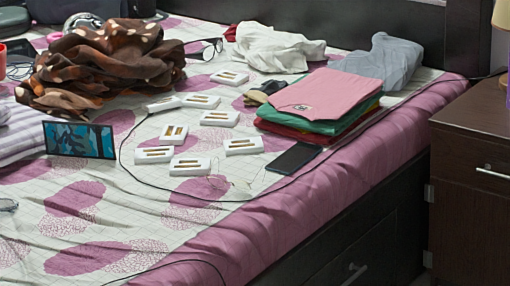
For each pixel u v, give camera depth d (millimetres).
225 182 2390
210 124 2743
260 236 2260
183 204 2355
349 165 2516
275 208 2315
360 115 2668
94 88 2770
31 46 3363
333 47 3235
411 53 2926
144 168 2532
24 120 2662
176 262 2128
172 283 2076
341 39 3204
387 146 2643
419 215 2831
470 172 2642
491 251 2692
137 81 2950
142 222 2293
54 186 2468
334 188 2464
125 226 2279
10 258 2179
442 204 2735
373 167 2607
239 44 3172
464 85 2949
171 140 2642
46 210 2364
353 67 2945
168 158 2553
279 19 3330
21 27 3484
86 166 2556
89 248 2203
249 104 2840
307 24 3266
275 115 2661
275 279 2305
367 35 3137
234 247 2206
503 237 2652
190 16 3574
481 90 2809
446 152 2666
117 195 2411
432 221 2777
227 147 2582
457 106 2720
